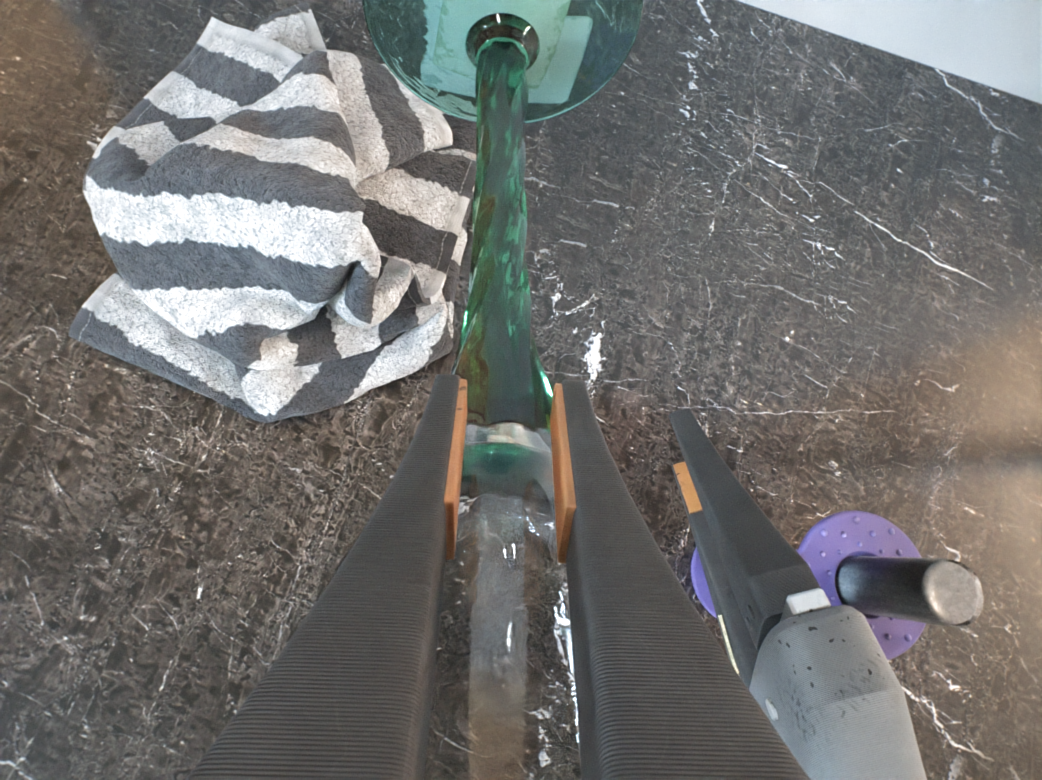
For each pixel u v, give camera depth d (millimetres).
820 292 406
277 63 354
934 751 347
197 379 327
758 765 50
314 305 292
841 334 401
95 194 300
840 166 432
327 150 286
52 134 364
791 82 443
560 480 81
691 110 426
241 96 356
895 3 426
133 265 304
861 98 448
